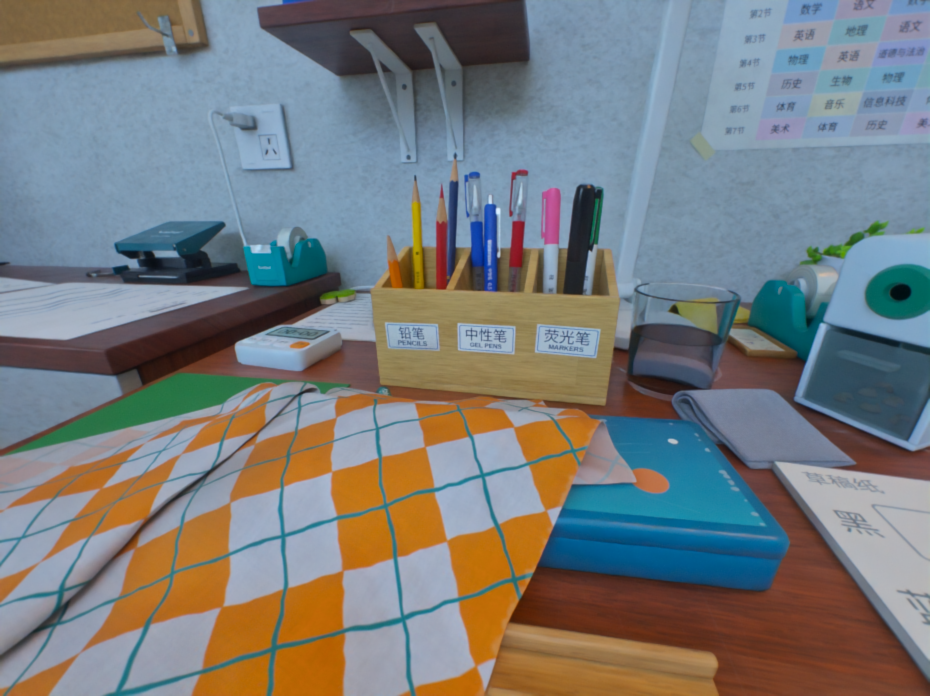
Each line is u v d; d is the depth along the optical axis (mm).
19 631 115
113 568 134
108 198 673
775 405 229
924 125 436
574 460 146
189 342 358
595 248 278
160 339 330
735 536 127
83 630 119
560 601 132
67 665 106
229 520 136
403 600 121
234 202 547
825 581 138
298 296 516
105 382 306
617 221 533
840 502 167
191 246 547
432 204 572
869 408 233
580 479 148
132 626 112
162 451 185
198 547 132
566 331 246
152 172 639
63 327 341
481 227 295
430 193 567
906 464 199
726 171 488
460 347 267
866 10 411
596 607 130
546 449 150
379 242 609
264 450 165
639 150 373
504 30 398
